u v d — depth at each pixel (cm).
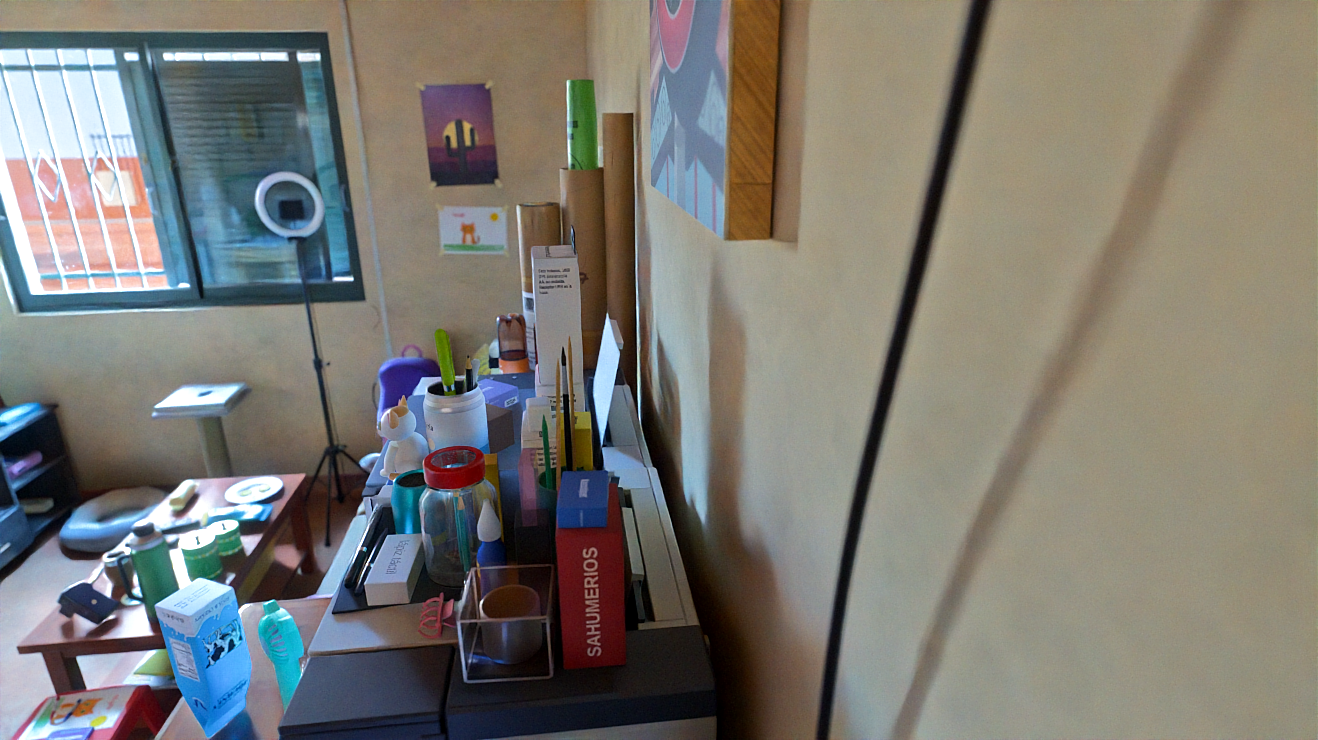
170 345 330.5
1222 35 14.4
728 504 63.5
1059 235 19.5
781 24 42.2
